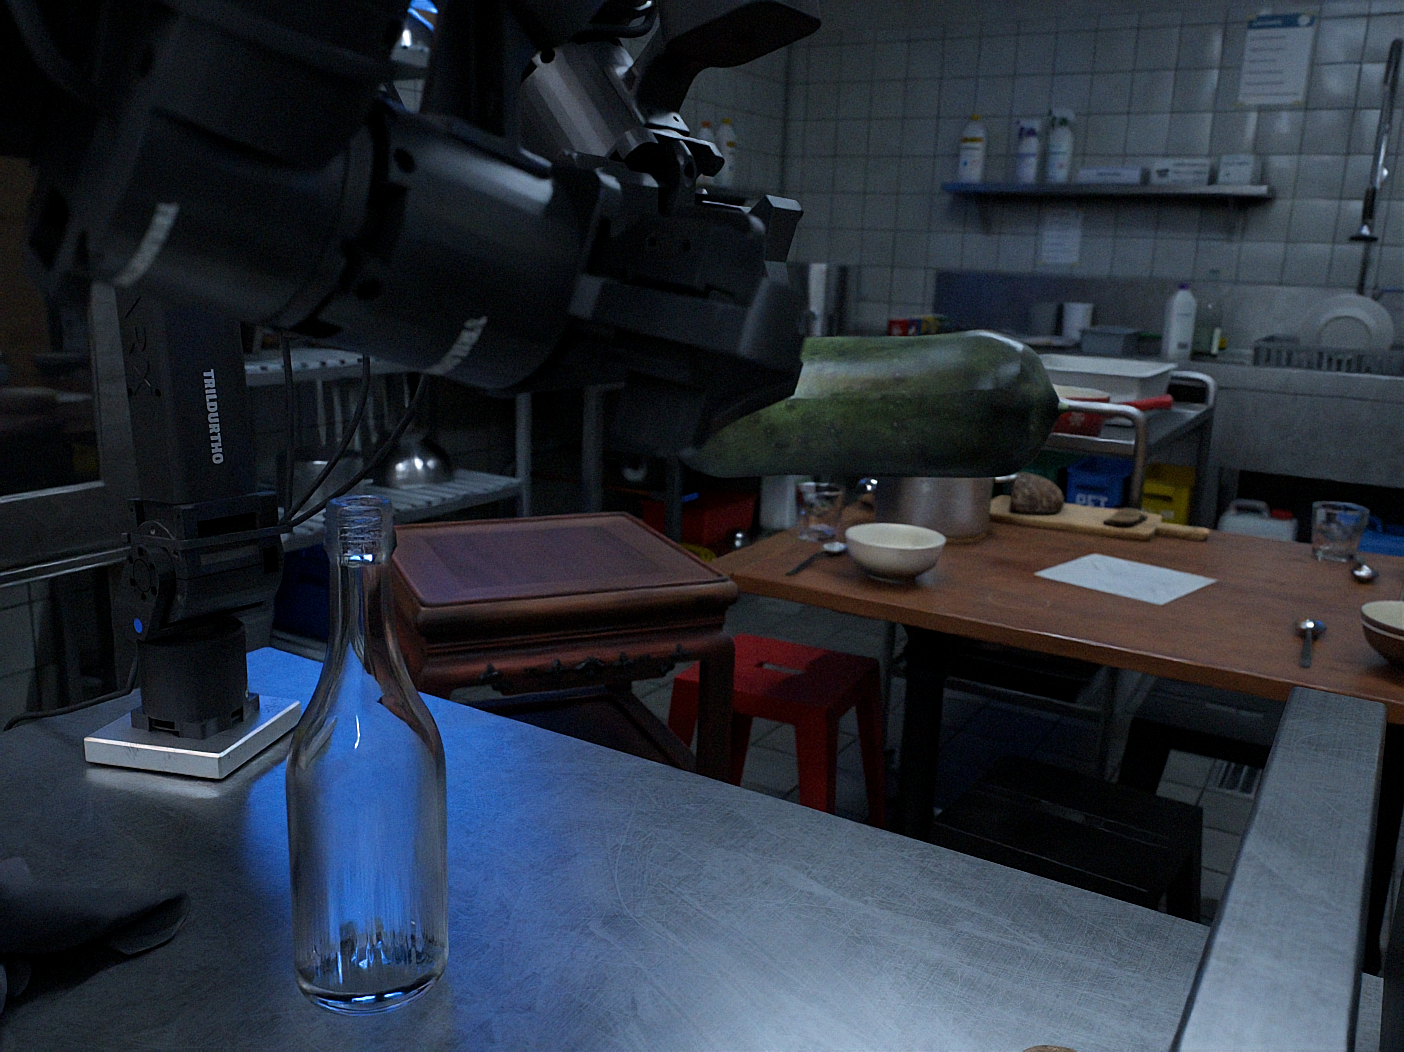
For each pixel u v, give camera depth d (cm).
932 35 477.0
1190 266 443.2
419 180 25.2
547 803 68.0
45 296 23.2
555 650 140.9
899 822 209.9
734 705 207.5
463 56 27.8
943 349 39.8
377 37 22.8
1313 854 38.5
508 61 27.3
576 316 28.9
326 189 23.6
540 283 27.9
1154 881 148.6
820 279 481.3
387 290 25.5
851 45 495.0
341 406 325.4
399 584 142.9
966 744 302.1
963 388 39.0
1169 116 437.8
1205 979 31.6
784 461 42.2
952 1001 51.4
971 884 61.0
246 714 73.8
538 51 27.9
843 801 268.3
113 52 21.5
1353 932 34.1
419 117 26.5
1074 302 465.8
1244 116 425.2
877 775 227.9
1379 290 413.4
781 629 387.2
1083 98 452.0
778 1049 47.9
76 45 22.8
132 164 21.1
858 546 171.1
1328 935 33.9
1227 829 262.0
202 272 23.2
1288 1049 28.9
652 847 63.5
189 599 66.7
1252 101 422.9
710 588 146.5
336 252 24.5
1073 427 242.5
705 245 27.4
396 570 147.3
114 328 183.5
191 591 66.5
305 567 292.7
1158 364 293.0
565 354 30.2
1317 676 140.2
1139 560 191.2
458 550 158.0
